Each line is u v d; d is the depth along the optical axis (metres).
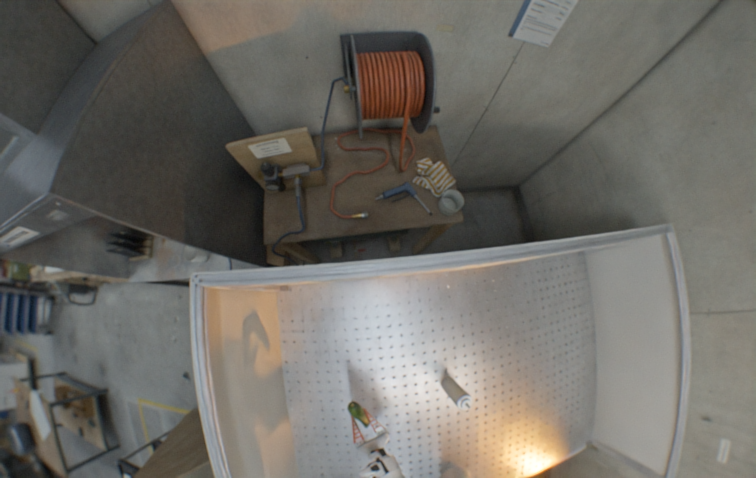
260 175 0.780
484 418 0.862
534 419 0.839
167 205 0.421
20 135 0.162
